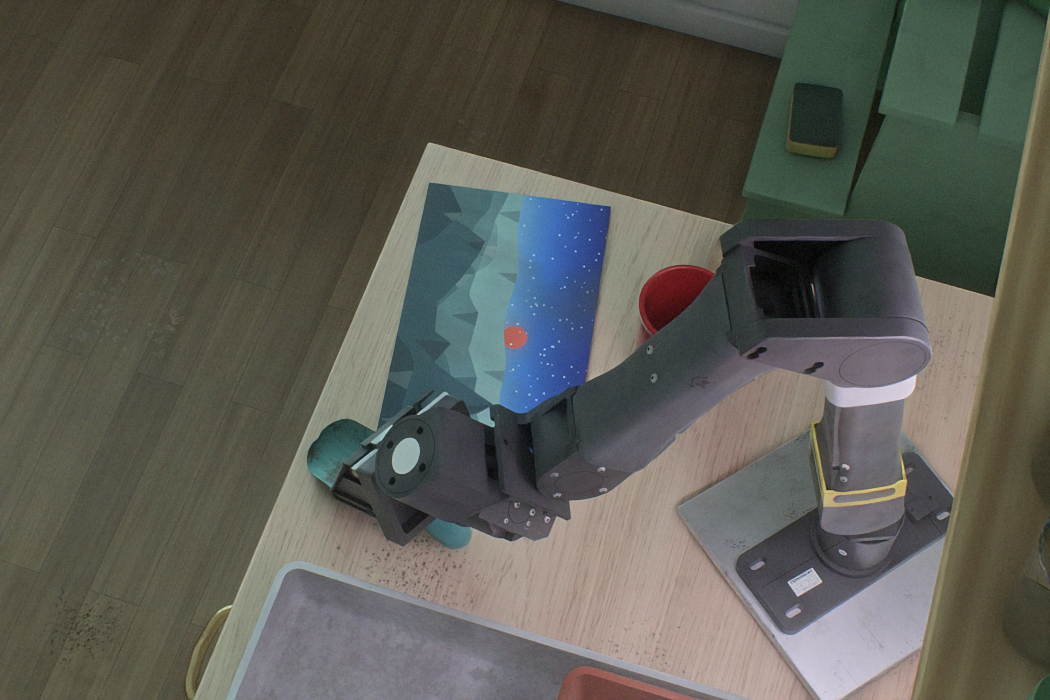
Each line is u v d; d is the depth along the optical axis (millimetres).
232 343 2373
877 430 1176
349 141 2548
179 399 2328
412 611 1349
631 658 1368
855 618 1376
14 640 2151
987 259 2230
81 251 2443
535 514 1268
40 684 2123
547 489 1225
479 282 1539
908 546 1398
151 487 2262
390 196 2500
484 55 2634
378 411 1475
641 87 2608
